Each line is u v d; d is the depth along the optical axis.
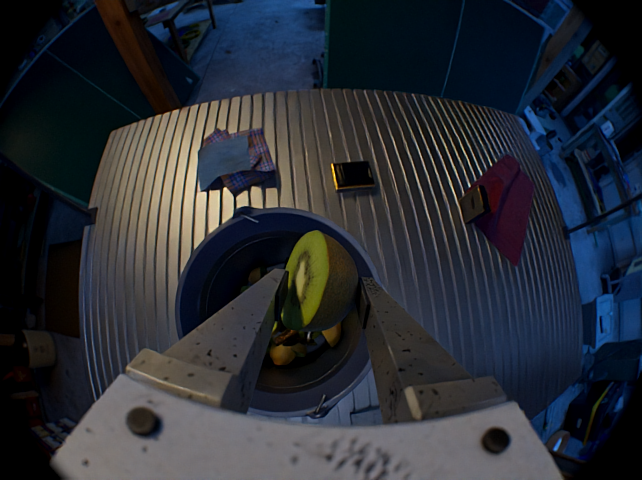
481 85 1.128
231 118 0.689
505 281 0.586
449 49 0.959
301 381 0.367
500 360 0.517
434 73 1.101
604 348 1.160
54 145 0.742
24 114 0.465
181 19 2.416
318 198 0.621
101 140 1.059
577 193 1.830
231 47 2.042
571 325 0.548
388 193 0.638
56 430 0.590
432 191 0.653
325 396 0.289
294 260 0.150
